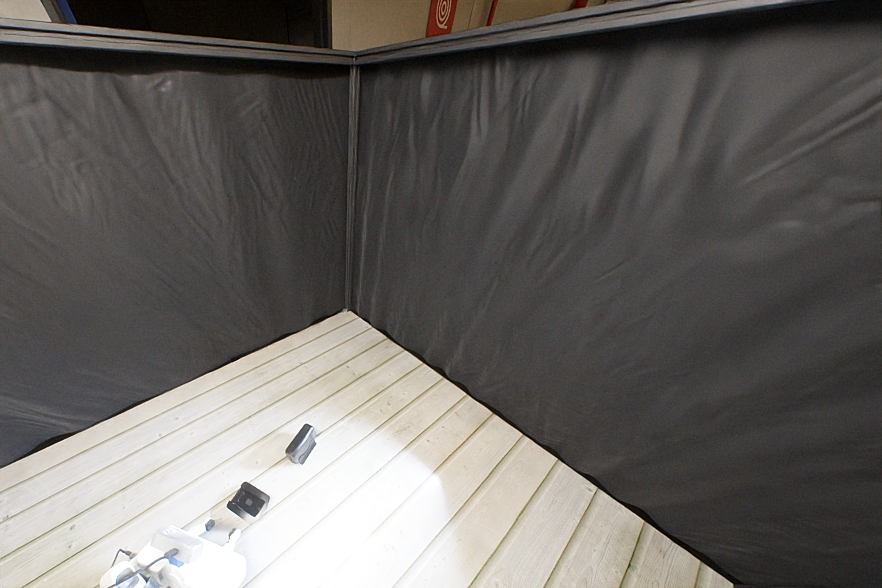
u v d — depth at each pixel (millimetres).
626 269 404
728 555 479
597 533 535
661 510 535
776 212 289
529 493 591
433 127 527
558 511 564
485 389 735
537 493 591
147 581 379
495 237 532
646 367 437
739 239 315
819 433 332
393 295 878
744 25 258
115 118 430
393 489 600
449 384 820
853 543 356
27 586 485
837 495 348
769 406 356
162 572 409
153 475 629
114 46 367
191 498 591
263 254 743
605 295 439
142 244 551
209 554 428
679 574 488
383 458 652
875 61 224
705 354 380
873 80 228
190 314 714
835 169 256
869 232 256
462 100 464
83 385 654
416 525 549
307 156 655
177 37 395
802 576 411
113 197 481
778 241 294
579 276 449
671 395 433
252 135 554
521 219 489
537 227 466
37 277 485
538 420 648
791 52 246
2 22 310
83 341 598
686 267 356
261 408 763
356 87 594
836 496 349
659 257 373
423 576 490
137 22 3283
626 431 505
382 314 964
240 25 2067
